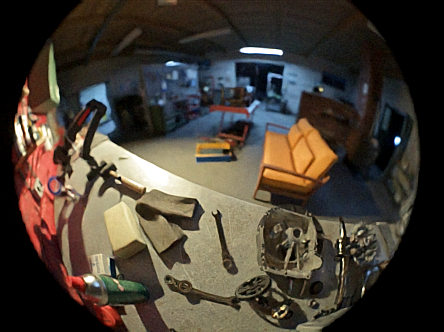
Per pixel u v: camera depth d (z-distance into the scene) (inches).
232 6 45.27
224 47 166.27
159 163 78.37
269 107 241.61
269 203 50.99
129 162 21.81
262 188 48.10
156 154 88.02
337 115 60.26
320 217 39.10
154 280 6.17
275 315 2.50
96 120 15.93
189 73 142.73
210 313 3.90
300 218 10.23
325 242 7.74
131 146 100.97
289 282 5.37
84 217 9.46
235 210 13.56
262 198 53.81
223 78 222.74
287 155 56.10
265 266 6.55
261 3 35.32
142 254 8.27
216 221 12.23
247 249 9.46
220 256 9.02
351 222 29.41
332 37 34.52
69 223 7.15
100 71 87.78
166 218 12.22
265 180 46.76
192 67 143.51
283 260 7.54
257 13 50.88
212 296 5.38
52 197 8.58
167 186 16.83
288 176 43.65
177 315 3.32
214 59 205.31
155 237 9.73
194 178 66.68
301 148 45.87
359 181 49.58
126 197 14.37
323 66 119.21
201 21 71.54
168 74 109.82
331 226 9.10
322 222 10.06
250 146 95.68
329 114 63.83
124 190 15.45
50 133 17.92
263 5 37.29
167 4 23.33
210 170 72.31
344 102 128.06
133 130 139.53
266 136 78.84
